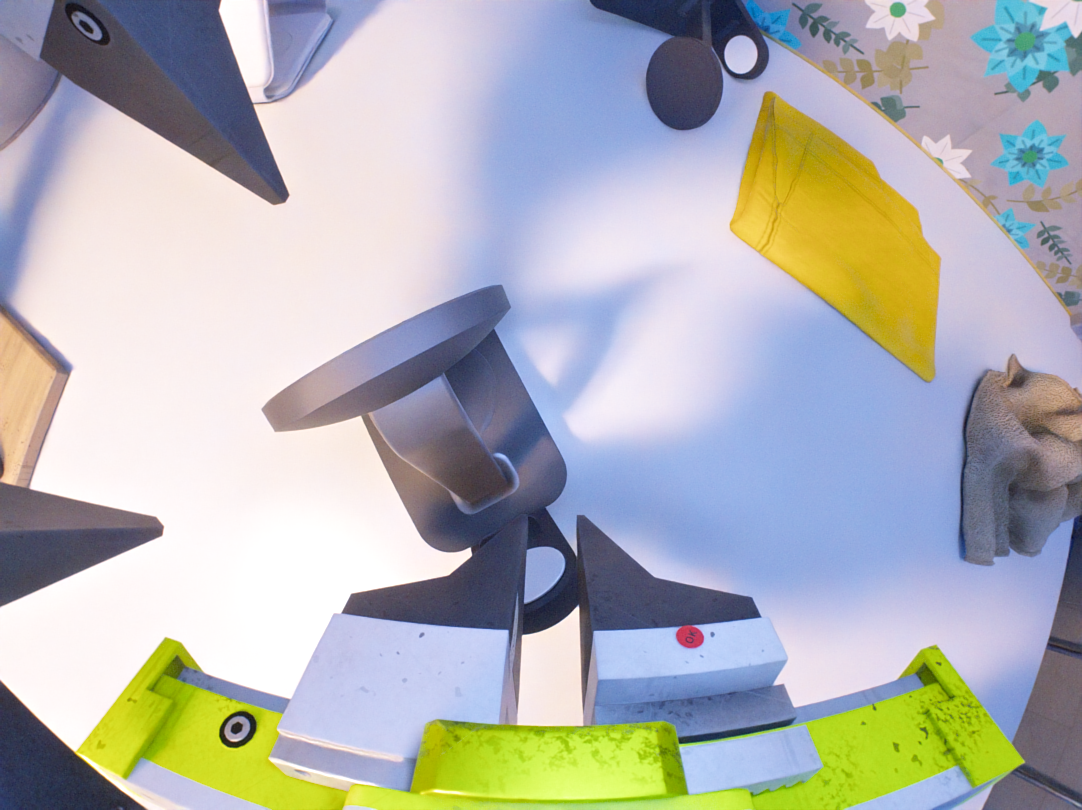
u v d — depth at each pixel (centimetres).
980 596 20.7
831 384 20.9
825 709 6.4
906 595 19.8
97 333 16.1
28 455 13.8
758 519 19.2
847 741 5.3
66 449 15.0
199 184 18.1
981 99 19.1
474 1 22.3
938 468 21.4
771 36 25.3
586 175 20.8
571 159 20.9
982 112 19.9
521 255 19.7
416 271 18.9
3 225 15.6
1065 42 12.0
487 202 19.9
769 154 21.3
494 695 6.0
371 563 16.8
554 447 17.2
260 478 16.7
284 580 16.1
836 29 21.8
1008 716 19.8
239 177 7.2
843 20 20.8
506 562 10.2
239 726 5.4
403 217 19.2
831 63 24.6
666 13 21.4
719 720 6.2
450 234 19.4
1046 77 14.5
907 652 19.3
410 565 17.0
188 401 16.6
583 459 18.6
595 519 18.3
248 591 15.8
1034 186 21.3
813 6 21.1
